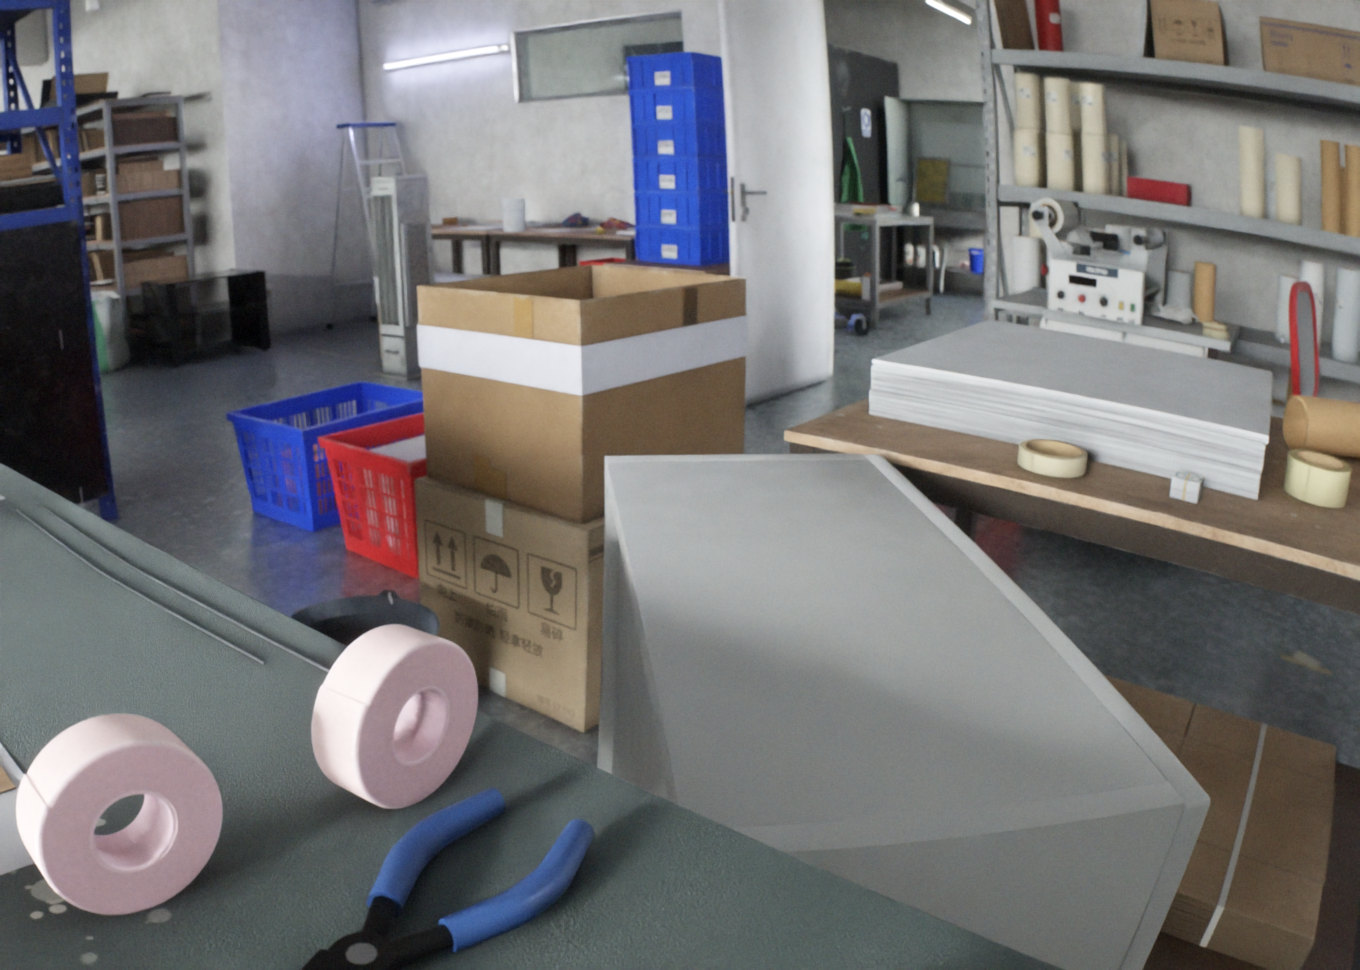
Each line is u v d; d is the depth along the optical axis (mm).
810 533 920
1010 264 4111
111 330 6532
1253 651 1915
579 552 1947
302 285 7492
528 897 322
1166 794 458
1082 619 2250
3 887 352
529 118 6270
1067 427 1107
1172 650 2011
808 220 4701
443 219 6845
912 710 602
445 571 2280
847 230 8550
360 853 371
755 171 4322
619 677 1214
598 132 5880
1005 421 1179
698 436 2125
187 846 345
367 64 7322
